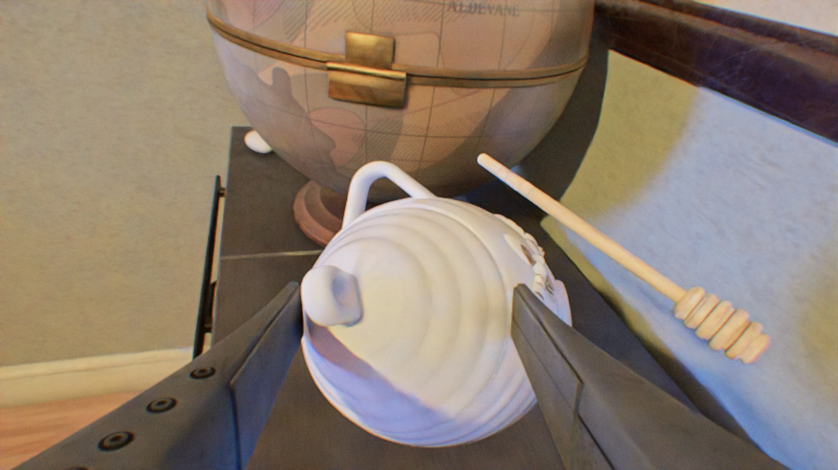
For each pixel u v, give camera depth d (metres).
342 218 0.598
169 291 1.065
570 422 0.105
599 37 0.590
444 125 0.409
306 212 0.616
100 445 0.077
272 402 0.128
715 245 0.461
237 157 0.760
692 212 0.484
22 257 0.937
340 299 0.141
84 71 0.800
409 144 0.419
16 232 0.908
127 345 1.111
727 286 0.451
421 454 0.375
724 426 0.462
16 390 1.075
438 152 0.430
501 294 0.169
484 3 0.367
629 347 0.503
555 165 0.711
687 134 0.486
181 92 0.857
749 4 0.418
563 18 0.412
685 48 0.462
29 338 1.033
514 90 0.411
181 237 1.005
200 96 0.869
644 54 0.521
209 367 0.103
